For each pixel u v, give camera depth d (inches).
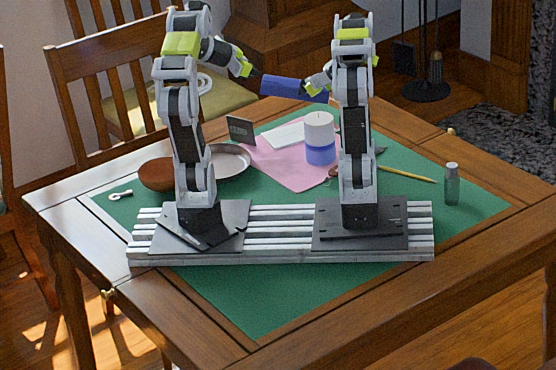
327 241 90.84
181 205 92.26
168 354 89.42
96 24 146.48
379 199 95.55
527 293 133.19
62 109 121.35
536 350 124.47
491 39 169.23
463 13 175.09
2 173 126.23
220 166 106.11
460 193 98.53
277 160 106.24
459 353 125.10
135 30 123.22
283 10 155.79
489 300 132.67
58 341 133.65
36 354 131.98
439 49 192.37
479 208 96.22
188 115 85.29
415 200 98.23
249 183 103.34
